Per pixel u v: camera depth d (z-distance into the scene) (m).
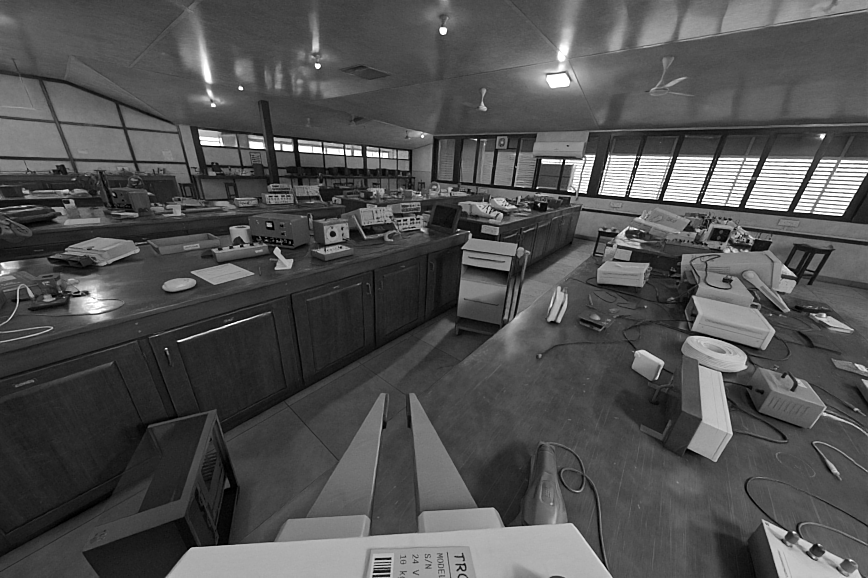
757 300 1.668
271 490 1.424
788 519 0.586
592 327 1.263
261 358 1.677
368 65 4.815
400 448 0.689
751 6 2.641
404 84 5.848
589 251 6.122
